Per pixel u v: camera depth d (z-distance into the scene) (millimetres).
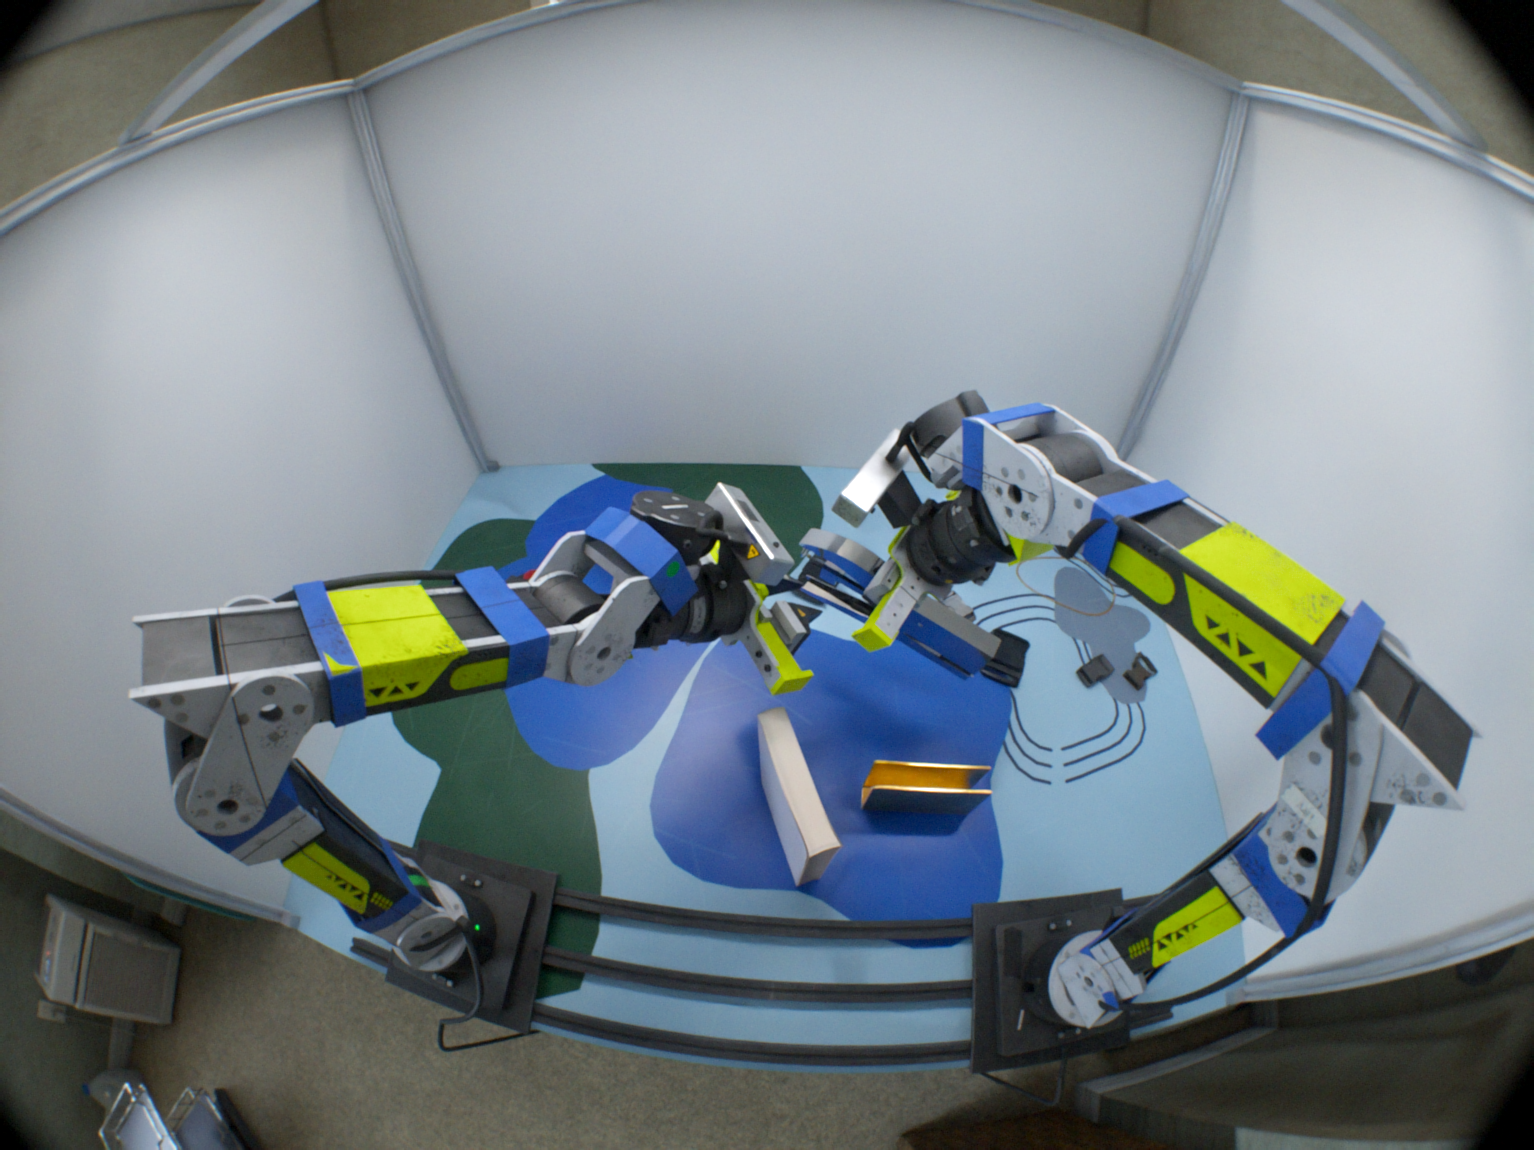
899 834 540
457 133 486
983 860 511
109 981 481
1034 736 600
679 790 585
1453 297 136
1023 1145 547
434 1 1013
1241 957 369
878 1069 377
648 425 898
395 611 248
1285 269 353
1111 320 630
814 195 569
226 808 164
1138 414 727
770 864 527
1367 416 285
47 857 457
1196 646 185
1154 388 685
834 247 626
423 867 478
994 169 499
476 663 260
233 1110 522
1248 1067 477
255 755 168
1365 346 266
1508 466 120
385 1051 798
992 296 646
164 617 150
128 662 291
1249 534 190
